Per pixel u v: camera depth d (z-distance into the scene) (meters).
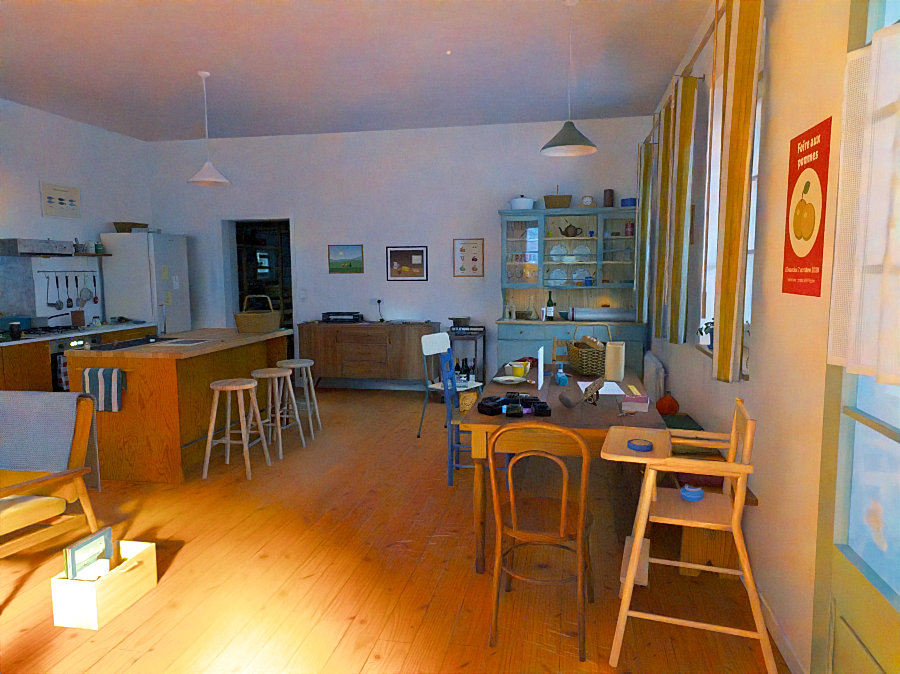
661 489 2.471
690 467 2.102
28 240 5.480
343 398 6.895
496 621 2.358
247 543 3.266
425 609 2.620
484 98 5.781
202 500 3.881
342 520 3.550
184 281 7.286
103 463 4.269
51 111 6.216
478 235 6.991
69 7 3.775
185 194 7.638
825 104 2.008
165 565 3.036
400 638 2.418
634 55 4.657
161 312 6.891
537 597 2.709
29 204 6.044
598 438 2.749
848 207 1.595
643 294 5.957
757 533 2.660
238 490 4.049
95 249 6.697
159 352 4.090
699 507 2.286
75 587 2.501
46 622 2.565
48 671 2.255
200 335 5.123
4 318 5.494
